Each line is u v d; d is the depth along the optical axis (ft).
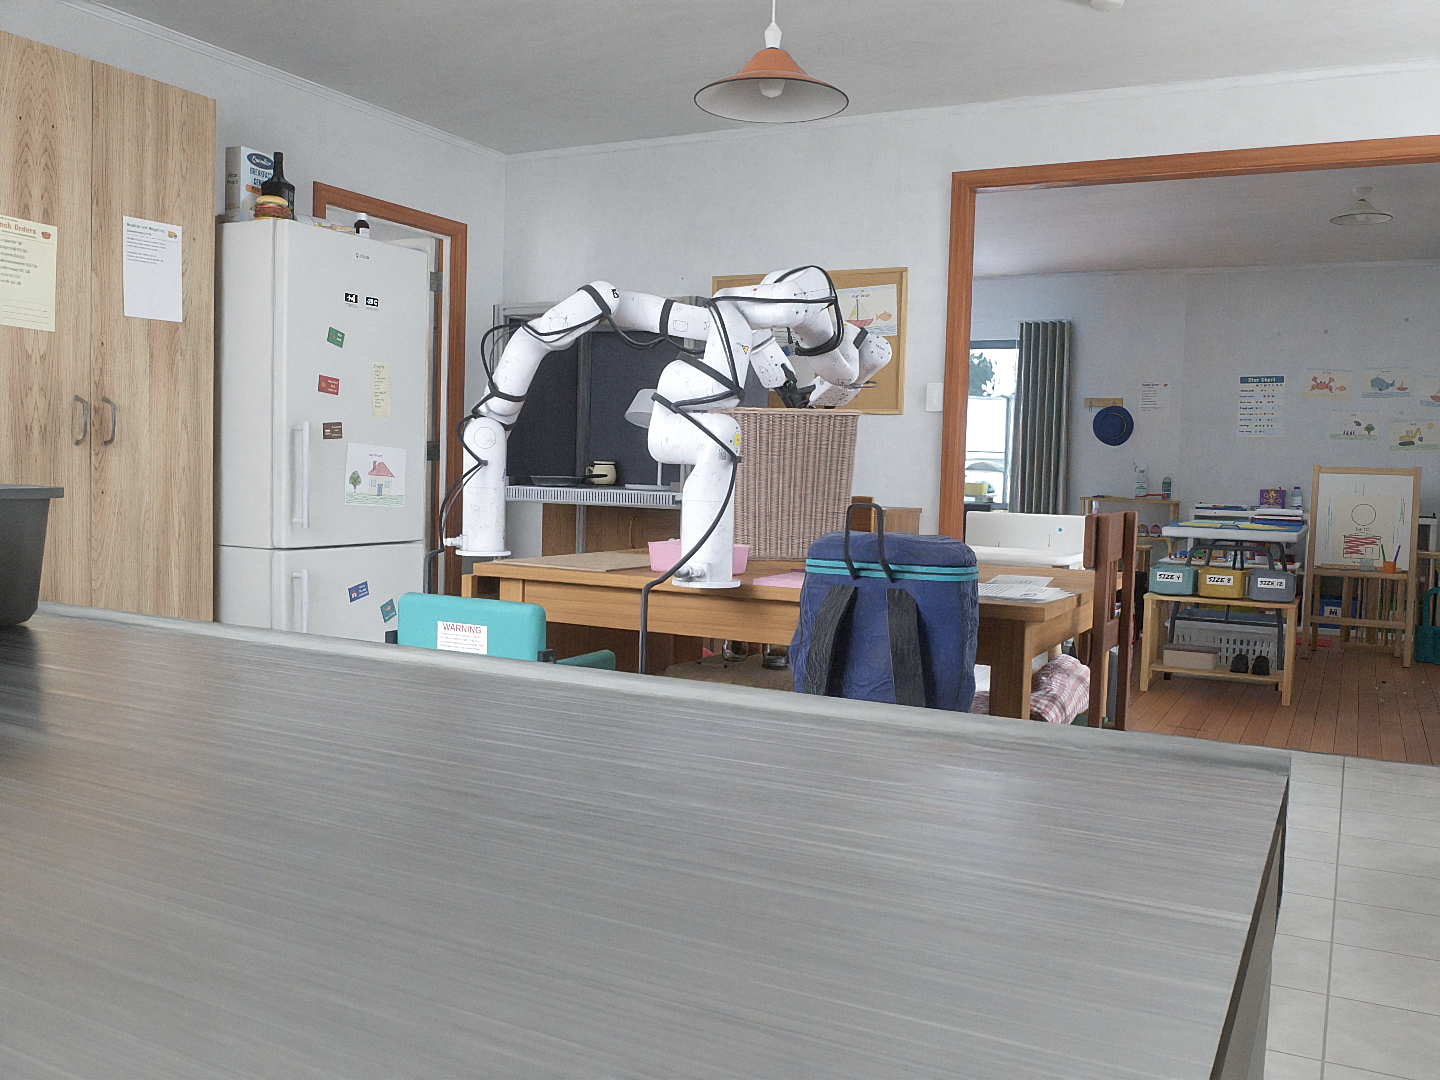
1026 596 7.184
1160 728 15.754
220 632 1.557
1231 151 14.640
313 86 15.920
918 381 16.626
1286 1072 6.614
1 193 10.924
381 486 14.288
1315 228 23.148
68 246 11.536
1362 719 16.665
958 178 16.201
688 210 18.130
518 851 0.737
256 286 13.058
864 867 0.726
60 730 1.011
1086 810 0.861
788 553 9.546
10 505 1.534
